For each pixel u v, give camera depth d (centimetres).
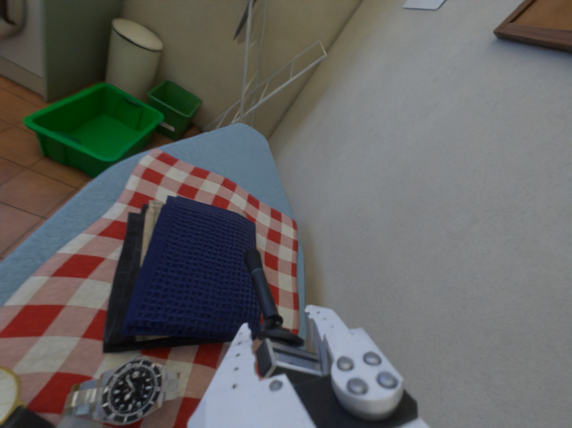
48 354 18.7
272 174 56.3
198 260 27.3
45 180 102.7
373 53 83.3
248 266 22.1
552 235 21.9
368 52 88.2
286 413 6.6
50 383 17.9
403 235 36.9
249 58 160.3
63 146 103.0
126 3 141.0
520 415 18.6
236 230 33.4
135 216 28.9
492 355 21.8
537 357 19.3
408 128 47.8
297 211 77.3
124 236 27.9
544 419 17.4
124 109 143.2
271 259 39.5
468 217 29.6
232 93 176.3
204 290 25.6
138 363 17.7
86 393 15.8
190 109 180.6
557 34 28.3
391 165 47.1
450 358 24.5
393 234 38.8
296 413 6.5
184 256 26.6
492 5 42.6
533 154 26.3
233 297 27.0
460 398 22.3
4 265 20.4
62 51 118.3
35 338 18.8
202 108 184.6
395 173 45.1
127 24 132.1
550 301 20.1
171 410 21.1
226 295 26.6
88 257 24.5
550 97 27.4
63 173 109.1
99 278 23.9
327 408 7.0
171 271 24.7
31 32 106.3
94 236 26.0
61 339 19.7
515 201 25.9
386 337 31.7
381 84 67.0
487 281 24.8
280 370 10.9
